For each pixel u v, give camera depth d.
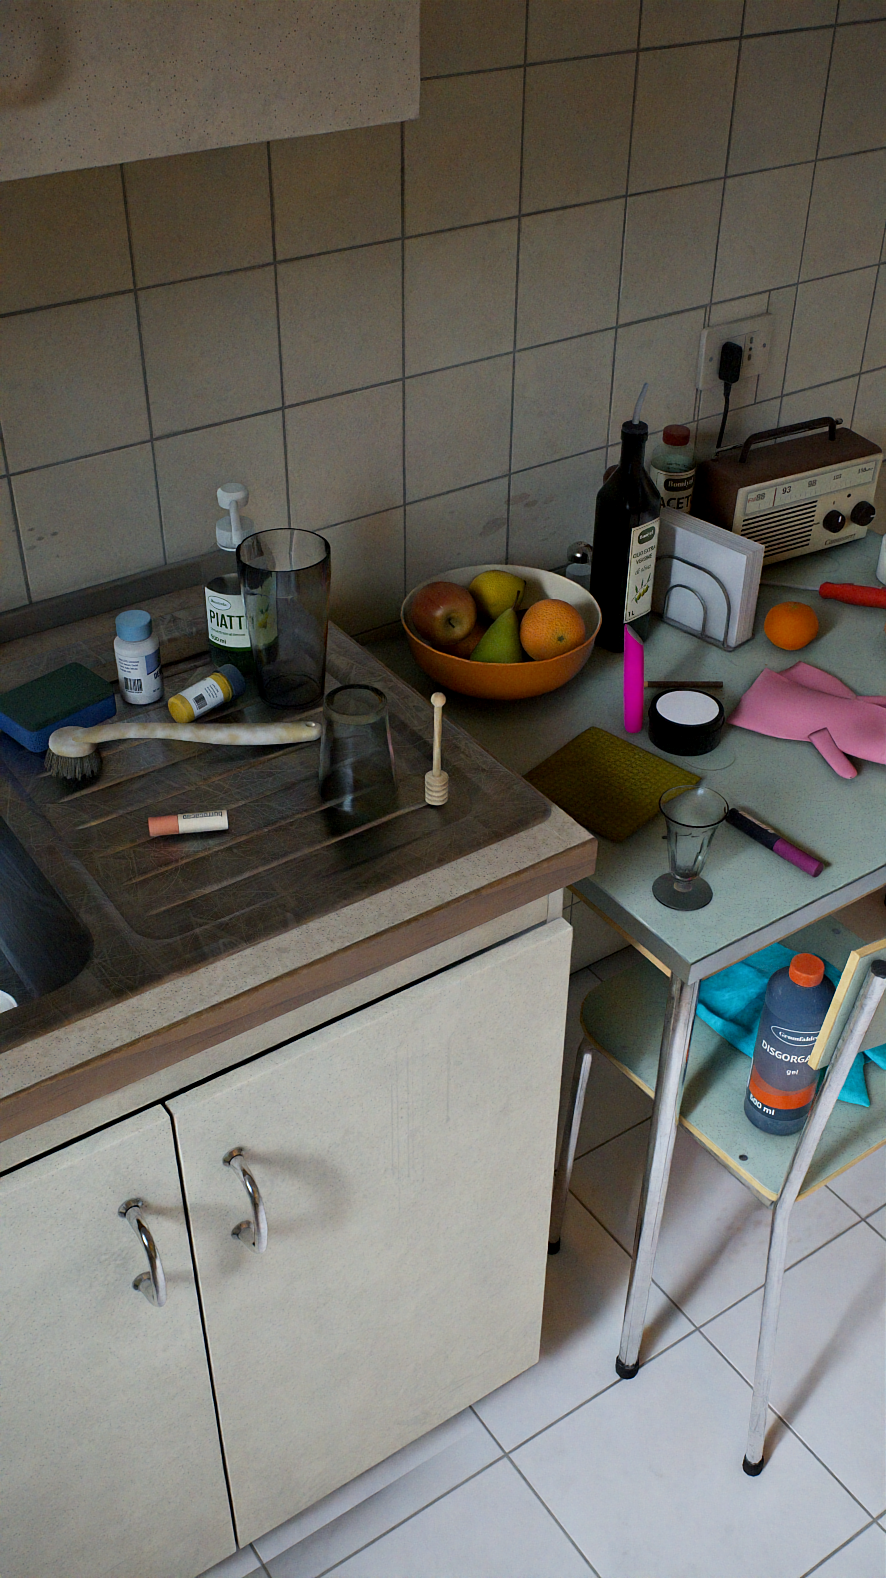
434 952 1.283
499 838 1.266
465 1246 1.524
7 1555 1.338
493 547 1.862
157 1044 1.086
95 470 1.498
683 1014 1.477
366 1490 1.736
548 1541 1.689
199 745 1.383
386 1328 1.516
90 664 1.484
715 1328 1.912
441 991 1.285
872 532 2.066
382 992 1.270
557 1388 1.842
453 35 1.482
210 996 1.114
